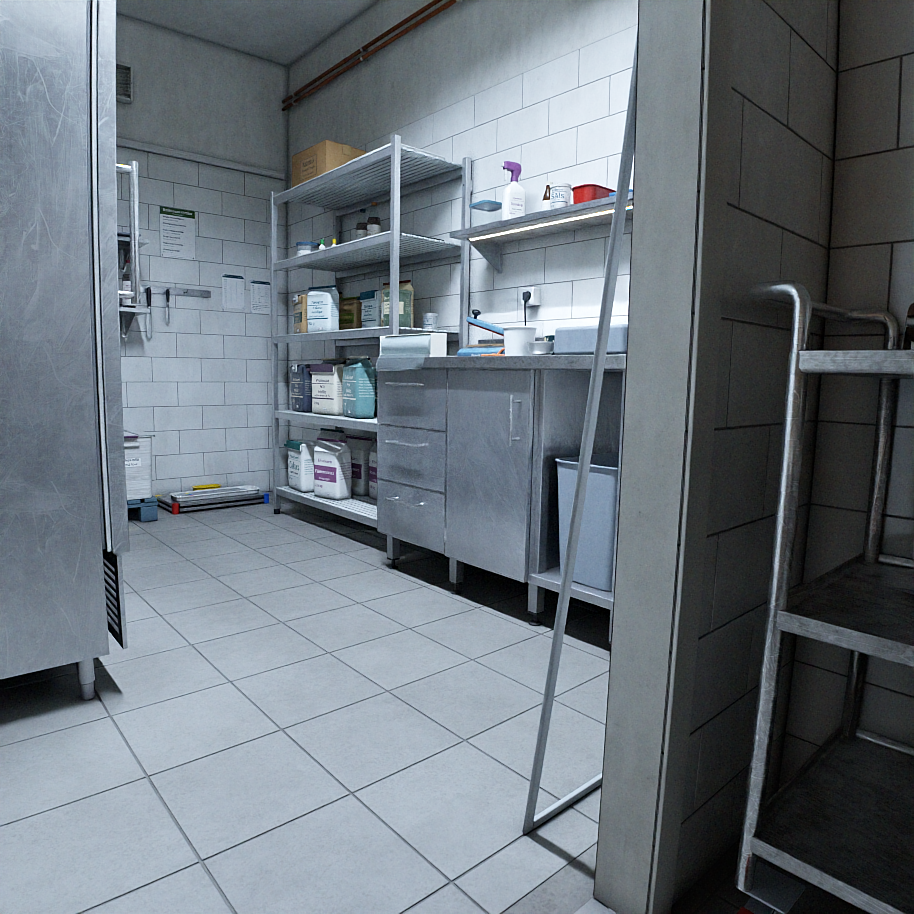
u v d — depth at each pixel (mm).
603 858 969
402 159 2832
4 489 1366
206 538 3142
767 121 887
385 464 2620
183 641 1930
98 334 1467
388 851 1085
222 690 1637
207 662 1794
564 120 2517
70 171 1380
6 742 1354
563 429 2127
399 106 3302
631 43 2264
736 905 967
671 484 842
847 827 860
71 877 988
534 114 2629
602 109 2381
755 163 874
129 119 3574
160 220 3752
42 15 1301
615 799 945
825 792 940
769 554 1045
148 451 3406
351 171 2905
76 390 1442
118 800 1187
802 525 1132
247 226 4112
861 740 1080
